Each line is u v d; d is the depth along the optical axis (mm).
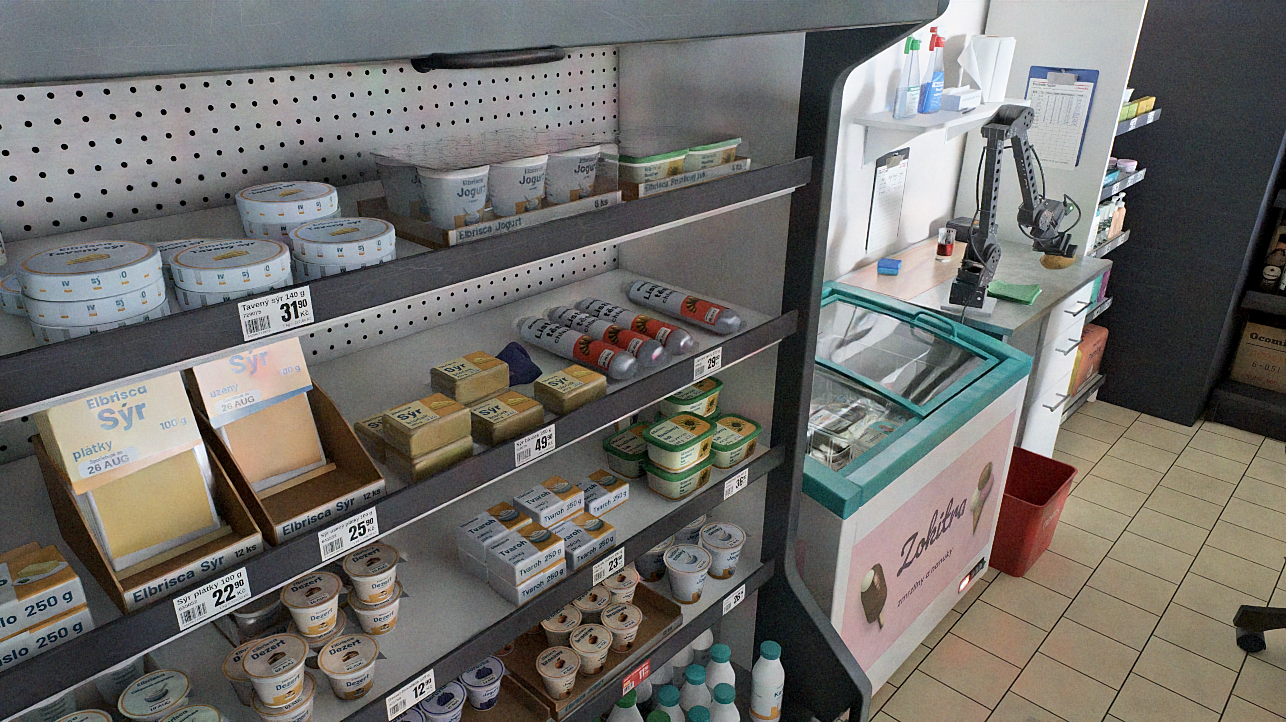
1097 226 3416
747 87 1521
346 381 1351
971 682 2436
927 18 1249
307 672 1092
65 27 505
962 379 2307
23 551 899
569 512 1432
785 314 1562
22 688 772
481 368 1208
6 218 1049
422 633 1239
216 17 561
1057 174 3143
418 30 667
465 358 1238
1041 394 3059
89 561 907
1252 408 3711
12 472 1103
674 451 1491
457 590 1325
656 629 1645
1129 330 3862
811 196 1498
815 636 1799
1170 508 3240
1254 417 3749
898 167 2996
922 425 2051
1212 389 3951
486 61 685
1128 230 3701
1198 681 2457
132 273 769
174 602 852
